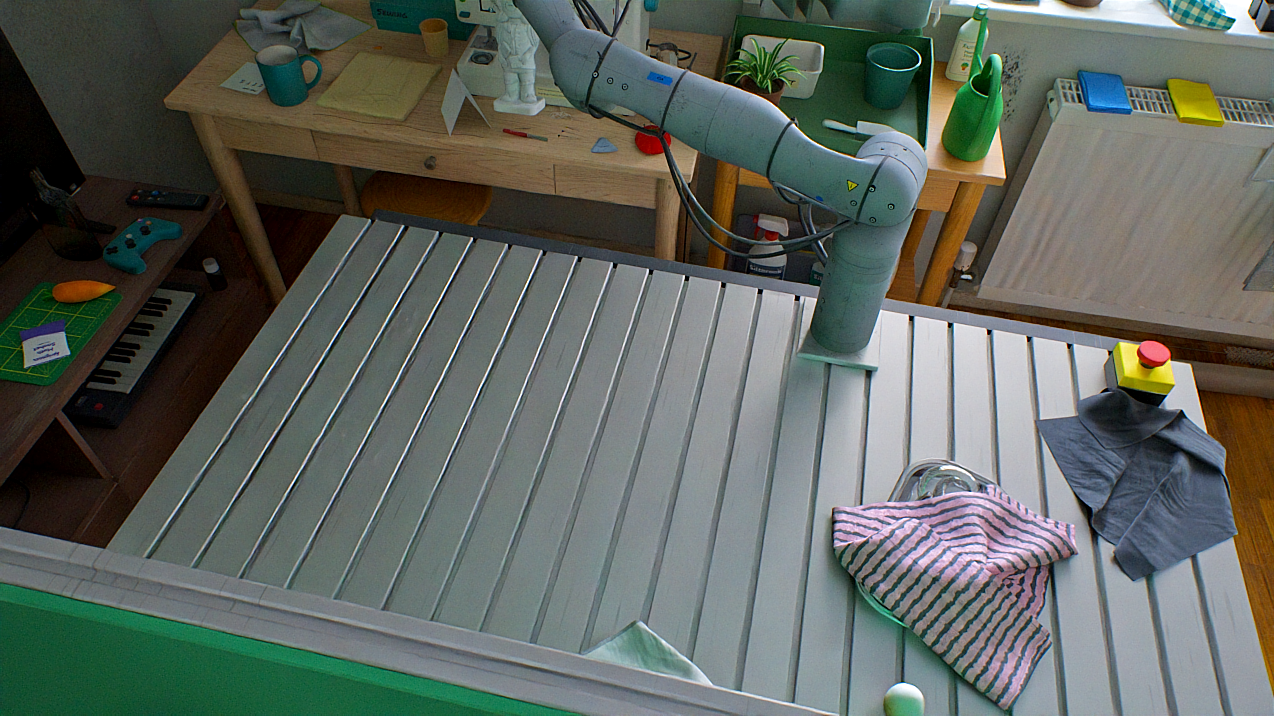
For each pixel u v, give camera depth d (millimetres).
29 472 1790
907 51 1889
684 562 1094
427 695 306
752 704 308
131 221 1925
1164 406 1290
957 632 1009
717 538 1117
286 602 325
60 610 321
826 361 1315
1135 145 2001
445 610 1041
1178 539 1143
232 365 2147
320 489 1142
